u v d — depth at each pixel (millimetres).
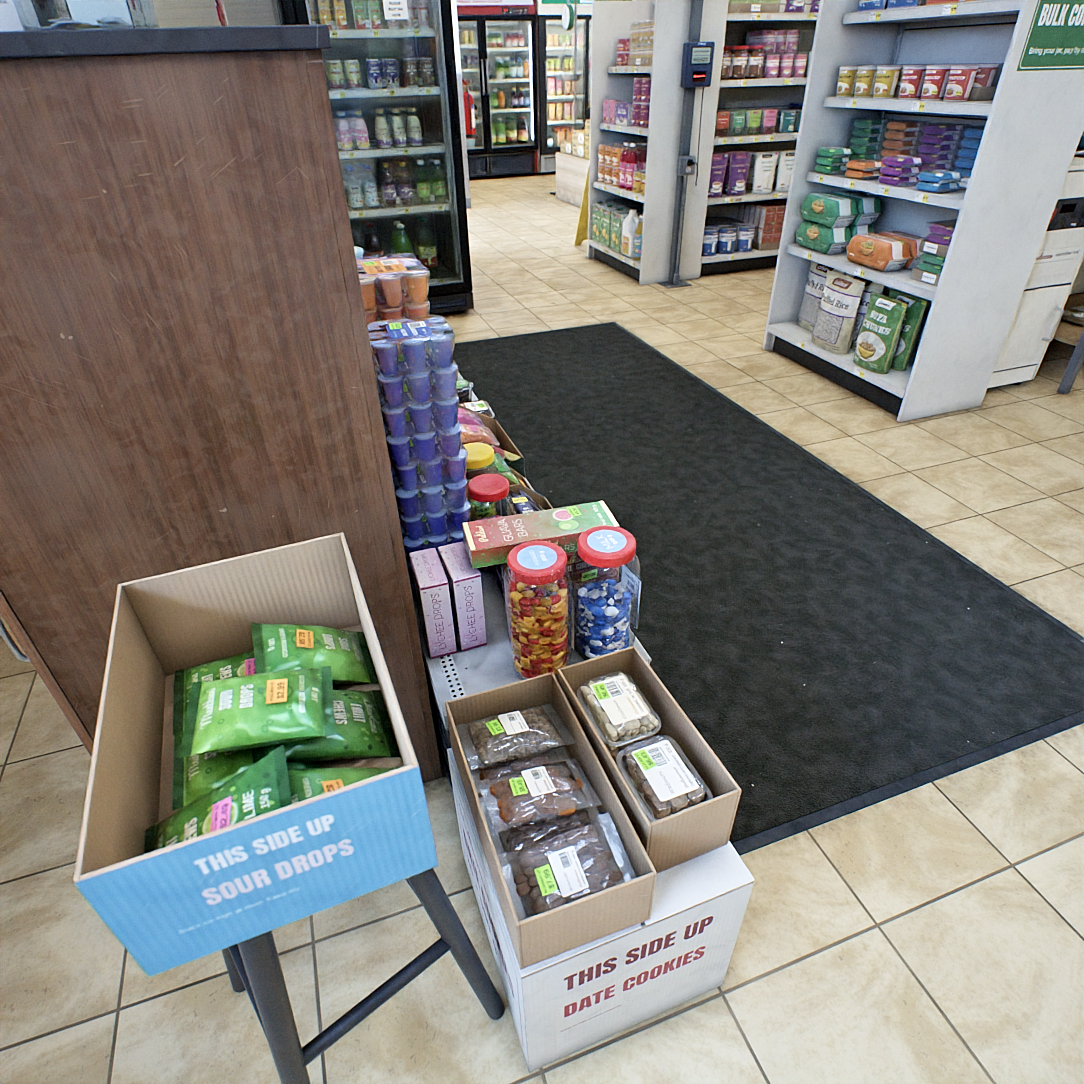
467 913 1188
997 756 1424
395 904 1203
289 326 839
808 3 4301
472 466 1421
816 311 3210
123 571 939
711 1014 1051
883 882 1213
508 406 2941
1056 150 2275
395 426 1138
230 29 663
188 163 718
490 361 3396
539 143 9006
